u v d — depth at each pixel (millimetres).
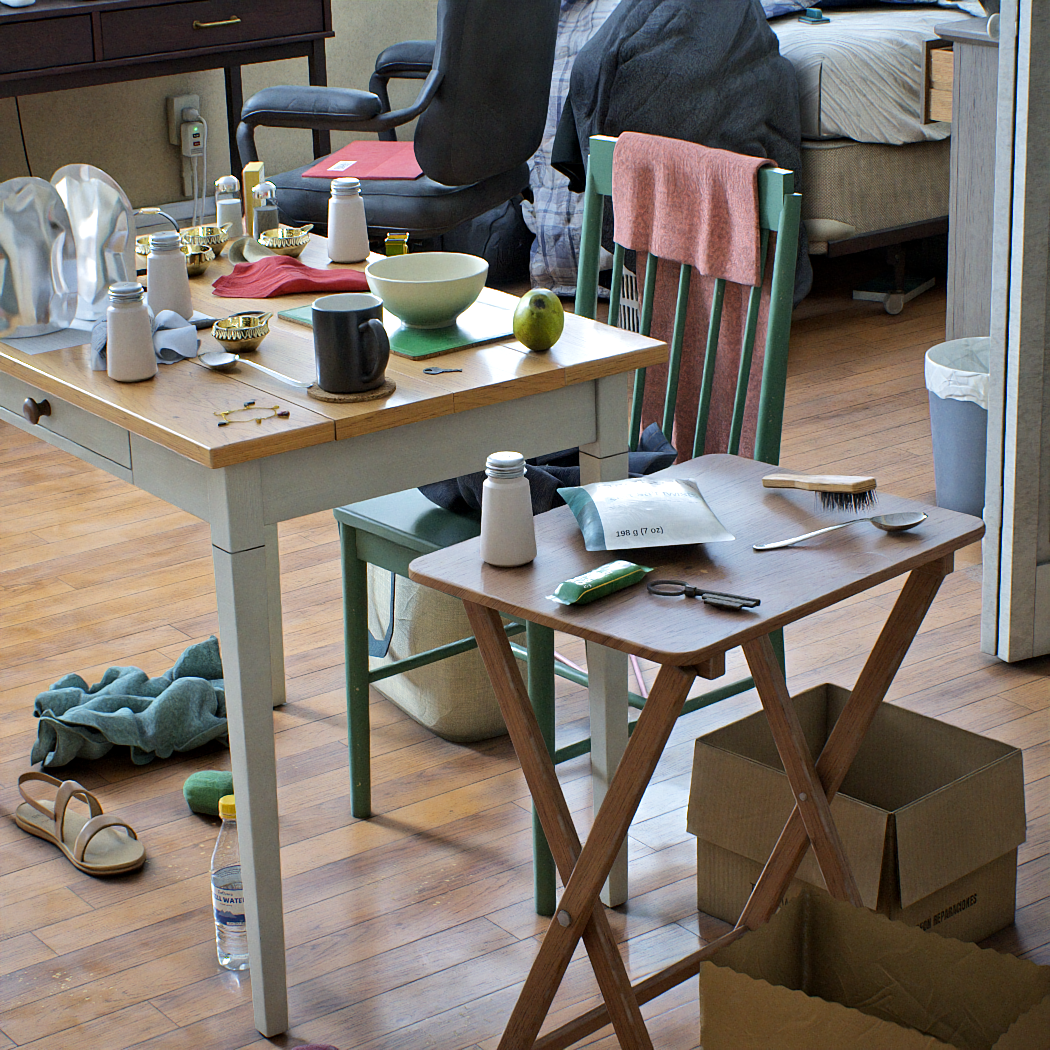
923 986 2494
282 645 3913
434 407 2872
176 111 6355
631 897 3321
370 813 3573
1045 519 3945
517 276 6394
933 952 2476
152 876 3417
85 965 3194
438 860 3436
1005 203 3780
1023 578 3946
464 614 3721
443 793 3632
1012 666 4006
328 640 4192
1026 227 3759
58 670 4105
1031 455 3884
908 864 3020
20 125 6066
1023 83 3699
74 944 3246
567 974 3137
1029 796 3568
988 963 2438
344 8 6609
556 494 3206
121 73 5711
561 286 6220
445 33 4944
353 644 3480
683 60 5388
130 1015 3075
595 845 2540
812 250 5785
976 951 2445
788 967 2557
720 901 3246
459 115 5007
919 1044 2297
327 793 3643
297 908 3319
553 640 3175
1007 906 3207
